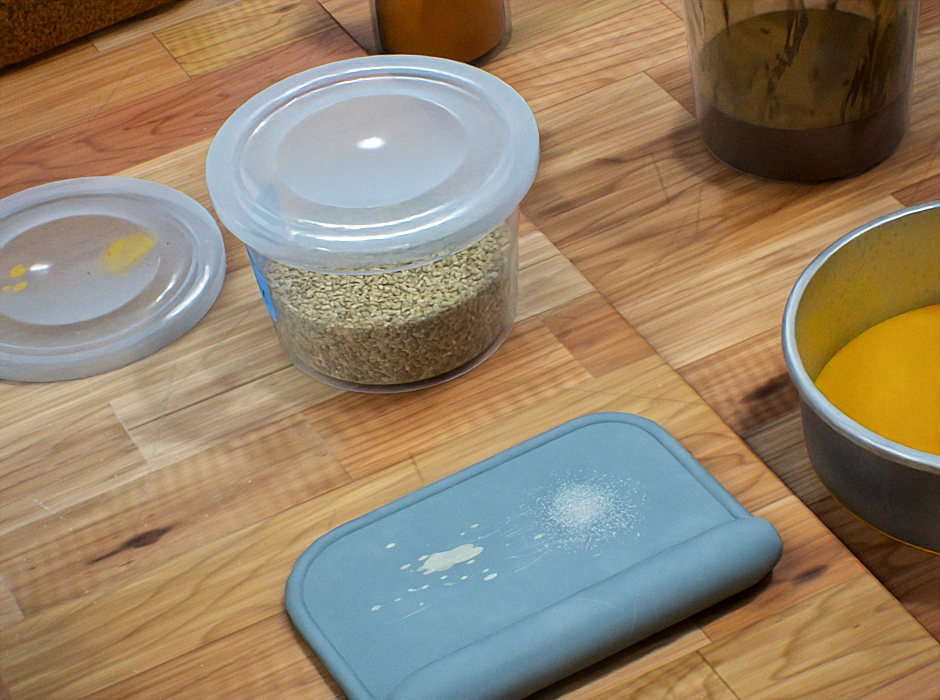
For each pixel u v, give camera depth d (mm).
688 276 1032
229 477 940
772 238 1045
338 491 929
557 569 880
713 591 854
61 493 943
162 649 878
